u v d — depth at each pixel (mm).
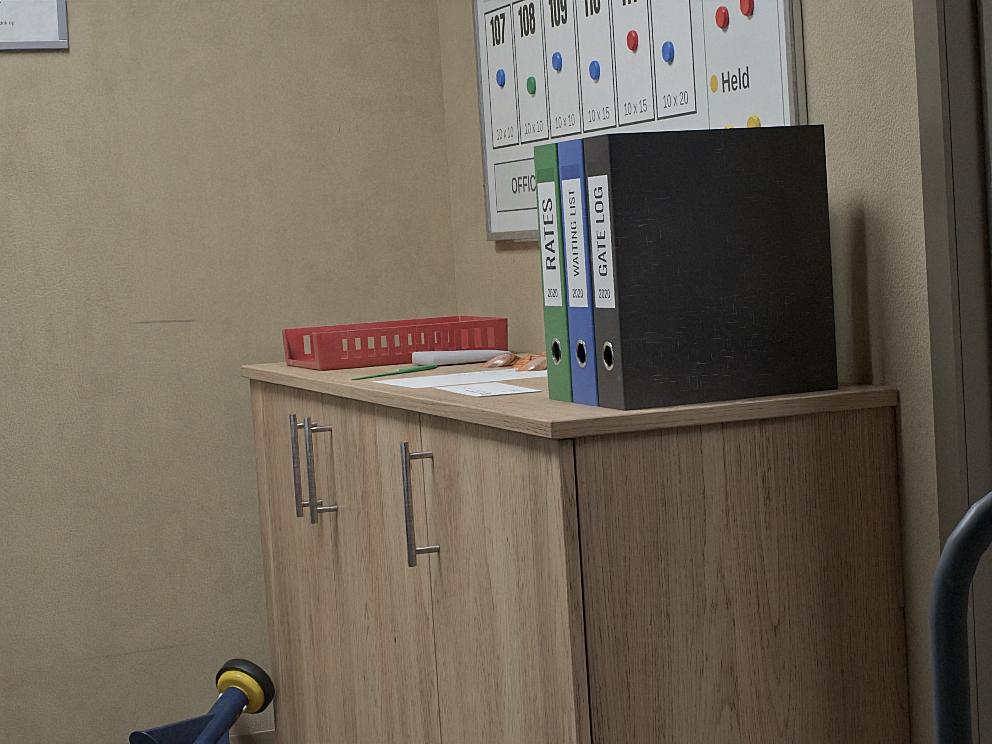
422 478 2813
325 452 3300
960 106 2297
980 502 1061
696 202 2385
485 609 2604
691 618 2378
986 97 2296
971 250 2309
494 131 3664
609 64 3152
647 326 2367
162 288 3791
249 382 3853
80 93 3726
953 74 2292
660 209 2368
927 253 2343
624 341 2357
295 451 3323
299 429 3449
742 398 2417
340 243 3901
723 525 2386
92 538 3766
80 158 3731
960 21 2292
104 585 3777
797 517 2418
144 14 3759
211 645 3849
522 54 3501
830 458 2430
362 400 3023
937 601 1052
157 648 3815
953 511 2336
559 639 2362
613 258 2355
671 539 2365
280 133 3853
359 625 3189
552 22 3359
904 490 2454
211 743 3659
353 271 3912
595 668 2340
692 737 2384
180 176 3793
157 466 3801
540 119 3446
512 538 2486
